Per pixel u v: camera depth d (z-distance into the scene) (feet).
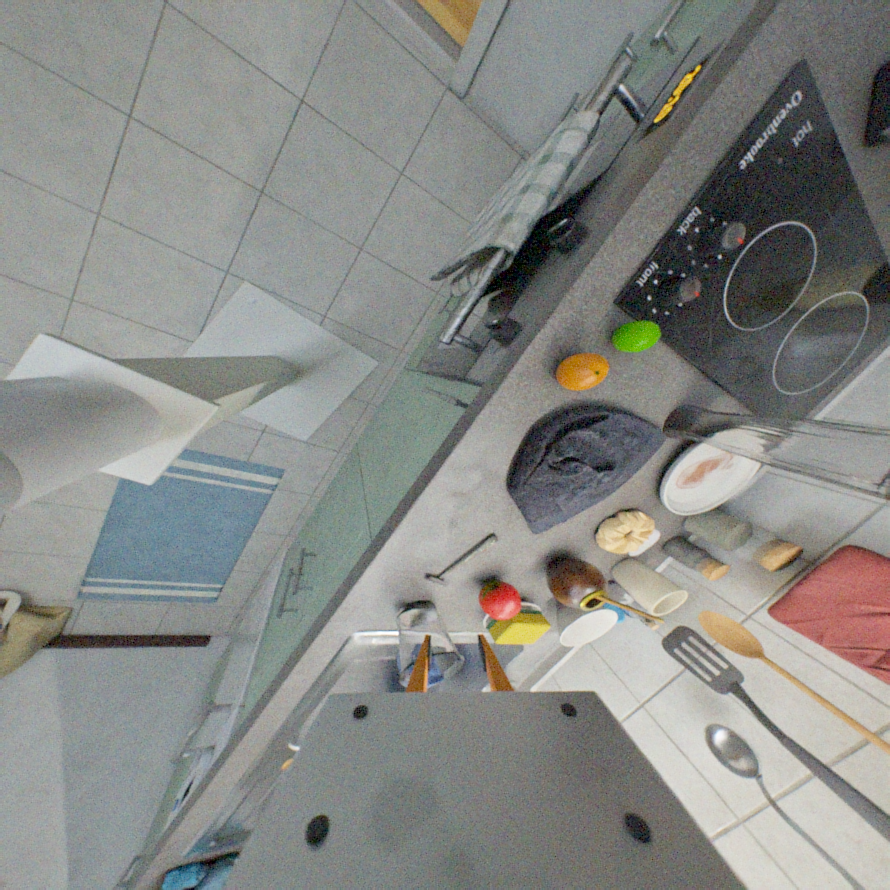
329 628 1.367
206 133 2.486
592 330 1.061
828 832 1.164
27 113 2.202
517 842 0.249
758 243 1.071
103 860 2.722
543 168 1.300
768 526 1.686
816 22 0.827
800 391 1.541
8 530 3.378
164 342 3.021
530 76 2.478
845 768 1.195
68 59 2.150
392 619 1.466
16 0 1.997
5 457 0.514
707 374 1.299
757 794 1.326
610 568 1.837
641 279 1.005
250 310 3.069
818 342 1.408
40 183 2.361
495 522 1.363
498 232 1.385
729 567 1.669
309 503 4.301
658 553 1.923
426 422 1.885
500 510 1.338
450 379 1.905
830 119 0.943
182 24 2.219
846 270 1.252
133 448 0.847
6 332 2.676
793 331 1.326
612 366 1.156
